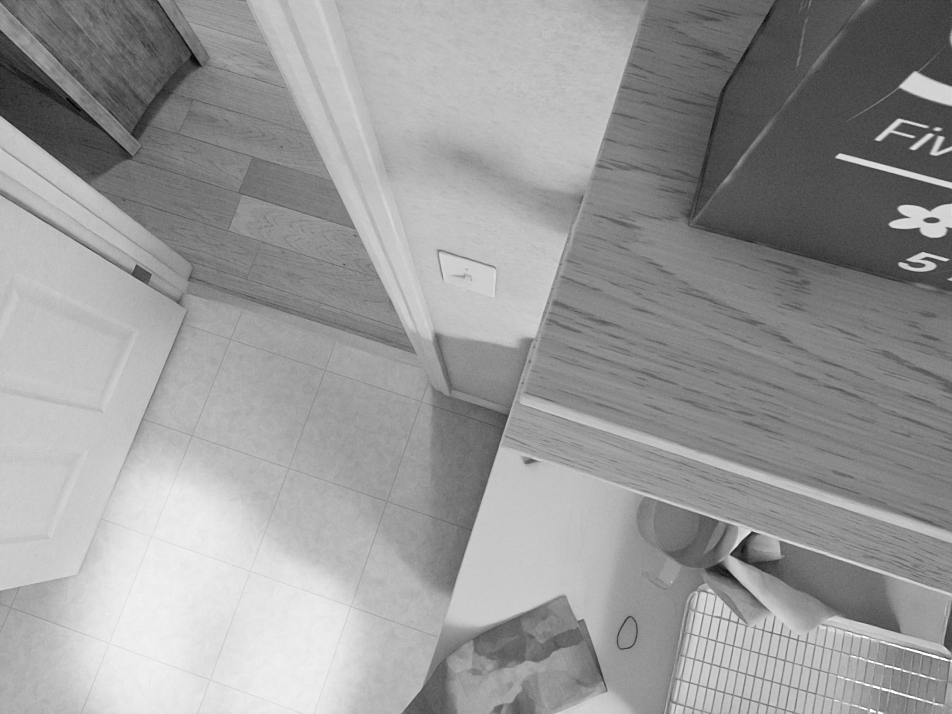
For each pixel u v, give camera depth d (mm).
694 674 1063
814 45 161
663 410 240
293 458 2029
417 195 665
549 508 1114
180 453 2036
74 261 1544
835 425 239
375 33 432
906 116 165
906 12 137
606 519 1110
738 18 268
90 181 2197
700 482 511
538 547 1104
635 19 348
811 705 1053
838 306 246
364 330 2097
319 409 2055
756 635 1072
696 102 262
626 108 262
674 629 1078
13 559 1663
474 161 557
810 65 160
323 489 2012
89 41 1843
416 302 1025
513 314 976
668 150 258
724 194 225
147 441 2044
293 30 437
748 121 205
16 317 1429
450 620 1085
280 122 2227
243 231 2160
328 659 1926
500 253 748
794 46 177
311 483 2015
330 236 2153
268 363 2082
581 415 241
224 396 2066
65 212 1511
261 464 2027
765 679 991
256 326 2104
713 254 251
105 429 1874
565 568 1097
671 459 514
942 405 240
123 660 1933
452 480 2012
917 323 245
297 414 2053
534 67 413
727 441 238
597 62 390
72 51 1814
